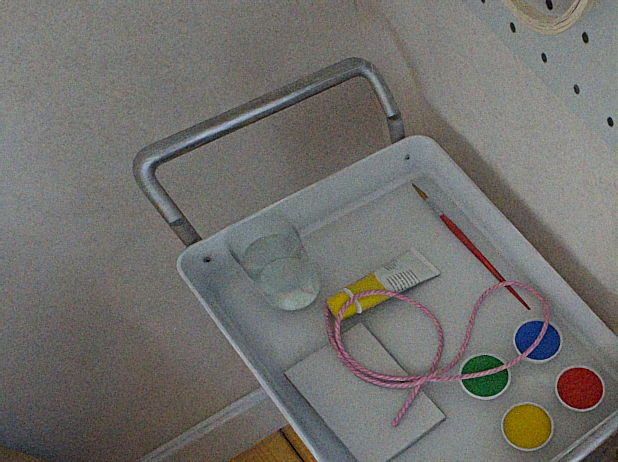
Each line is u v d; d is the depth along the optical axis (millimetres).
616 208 529
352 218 676
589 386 619
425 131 759
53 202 654
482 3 469
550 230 652
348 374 597
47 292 735
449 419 603
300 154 819
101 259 747
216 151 733
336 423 577
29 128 583
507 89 552
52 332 785
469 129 660
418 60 658
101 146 640
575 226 604
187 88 651
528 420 599
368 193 683
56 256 705
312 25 686
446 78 632
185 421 1136
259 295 630
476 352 633
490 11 468
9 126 571
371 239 669
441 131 721
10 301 712
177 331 933
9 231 648
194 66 637
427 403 594
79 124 609
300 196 620
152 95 633
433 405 594
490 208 641
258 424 1292
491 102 589
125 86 609
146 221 746
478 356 617
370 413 585
